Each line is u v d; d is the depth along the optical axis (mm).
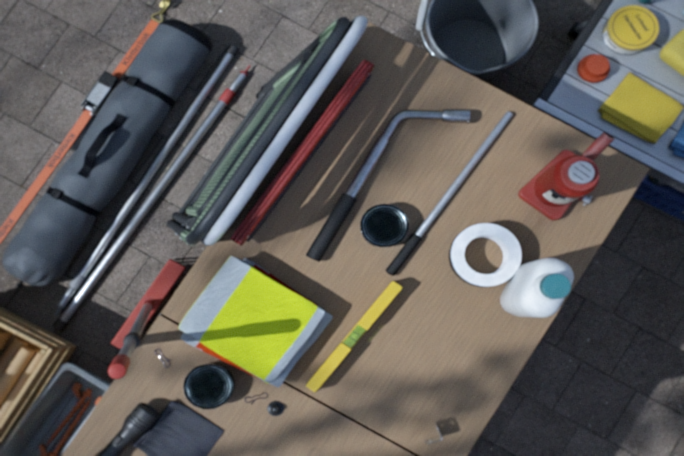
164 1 2324
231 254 1519
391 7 2363
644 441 2227
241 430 1483
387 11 2362
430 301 1511
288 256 1519
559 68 1831
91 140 2192
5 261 2166
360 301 1510
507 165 1540
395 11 2362
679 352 2255
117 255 2279
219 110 2301
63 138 2316
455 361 1498
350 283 1514
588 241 1524
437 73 1559
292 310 1456
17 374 2174
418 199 1532
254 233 1502
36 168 2306
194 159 2311
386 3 2365
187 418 1480
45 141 2315
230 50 2315
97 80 2337
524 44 2154
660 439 2228
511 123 1549
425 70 1560
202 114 2326
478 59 2337
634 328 2262
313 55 1534
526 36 2158
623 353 2255
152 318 2260
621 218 2297
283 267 1517
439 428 1485
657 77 1828
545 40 2353
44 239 2152
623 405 2238
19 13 2357
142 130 2214
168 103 2243
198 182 2303
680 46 1782
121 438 1444
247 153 1360
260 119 1677
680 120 1817
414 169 1538
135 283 2271
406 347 1501
